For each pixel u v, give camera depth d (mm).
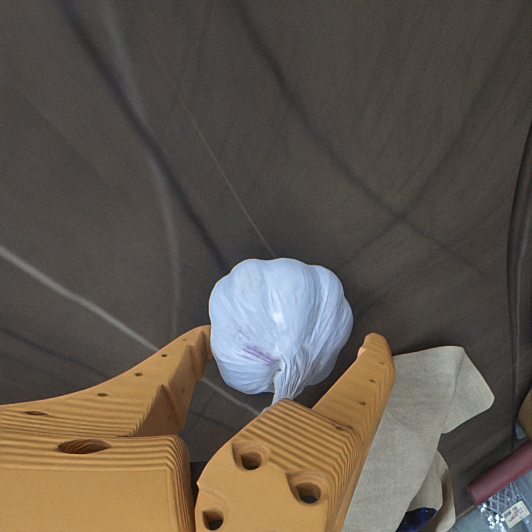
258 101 63
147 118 60
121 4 56
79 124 60
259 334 70
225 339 71
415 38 69
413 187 83
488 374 203
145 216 66
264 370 78
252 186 68
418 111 74
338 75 65
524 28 78
